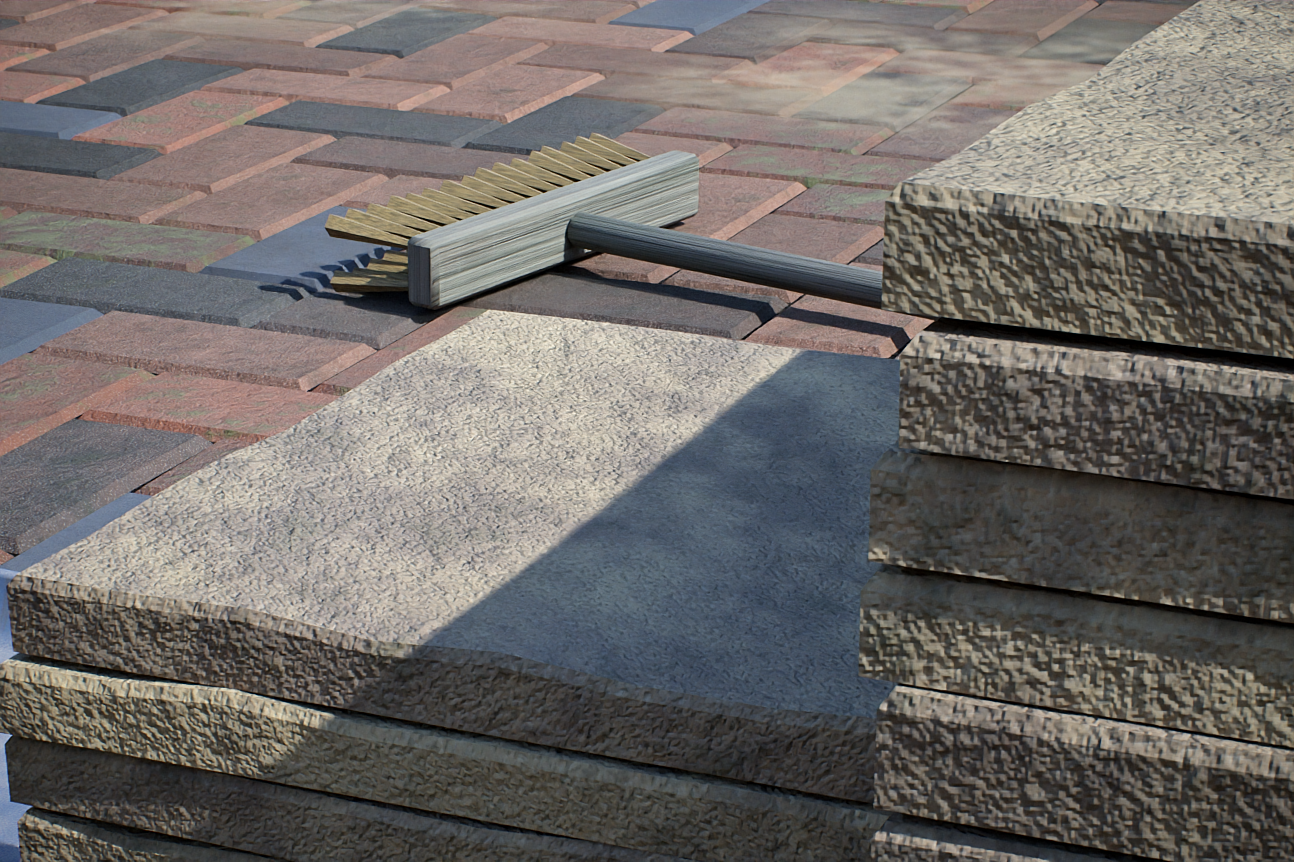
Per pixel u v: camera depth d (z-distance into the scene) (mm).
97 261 2188
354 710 816
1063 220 515
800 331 2028
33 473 1771
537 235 2123
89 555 862
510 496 906
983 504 534
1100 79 621
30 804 865
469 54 2850
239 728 827
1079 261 516
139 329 2035
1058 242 516
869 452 943
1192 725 531
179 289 2122
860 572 852
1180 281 510
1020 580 535
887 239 528
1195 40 657
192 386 1923
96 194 2369
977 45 2891
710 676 788
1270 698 524
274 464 933
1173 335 513
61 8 3069
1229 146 557
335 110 2637
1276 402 505
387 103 2658
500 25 2979
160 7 3071
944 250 525
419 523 885
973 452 528
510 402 988
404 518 889
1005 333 530
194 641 830
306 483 916
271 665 823
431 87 2719
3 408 1883
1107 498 525
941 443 530
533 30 2957
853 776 763
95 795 855
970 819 547
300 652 818
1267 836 526
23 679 849
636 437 956
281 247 2224
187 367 1961
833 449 946
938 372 526
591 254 2206
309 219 2298
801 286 2047
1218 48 650
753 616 823
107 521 1695
